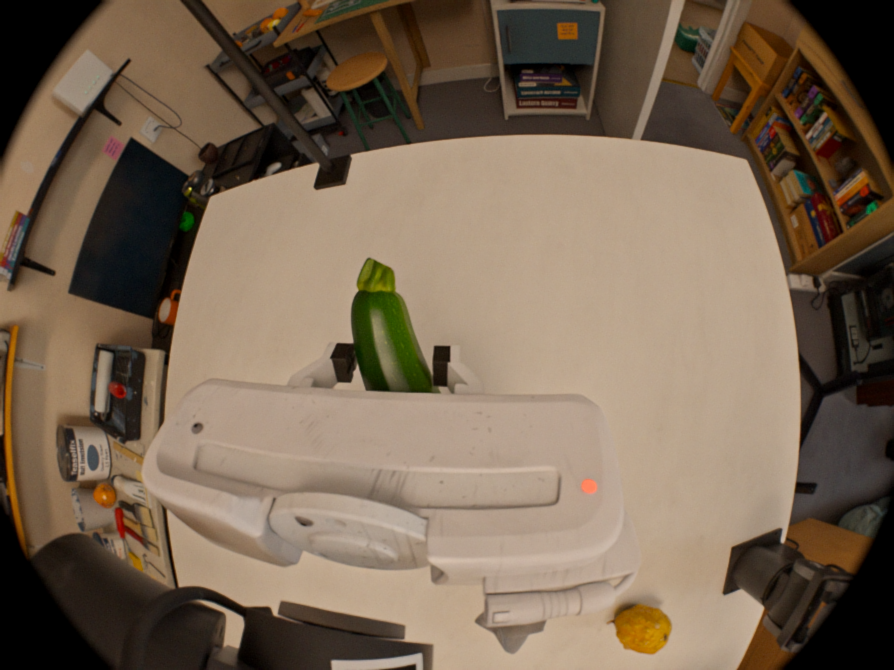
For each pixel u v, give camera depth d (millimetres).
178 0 577
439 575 100
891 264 482
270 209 509
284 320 447
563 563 80
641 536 290
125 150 579
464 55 1325
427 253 420
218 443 108
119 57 478
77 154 483
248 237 506
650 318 344
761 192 1007
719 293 327
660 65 598
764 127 875
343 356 170
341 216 465
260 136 957
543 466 106
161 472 82
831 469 668
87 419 610
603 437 115
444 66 1406
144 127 716
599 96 1181
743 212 336
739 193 342
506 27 845
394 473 107
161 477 80
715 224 344
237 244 510
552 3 719
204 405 122
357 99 1286
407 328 175
